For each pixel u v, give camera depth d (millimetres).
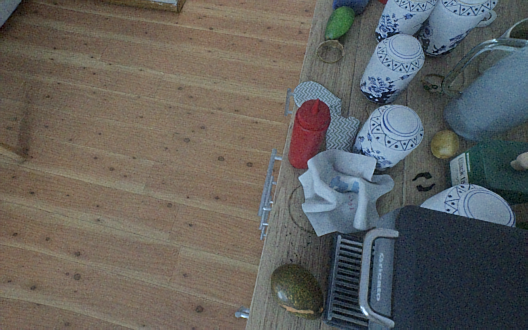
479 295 251
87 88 1781
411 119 459
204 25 1937
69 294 1333
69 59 1878
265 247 528
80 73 1829
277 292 440
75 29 1979
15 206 1509
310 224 540
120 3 2043
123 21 1987
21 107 1749
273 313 487
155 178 1532
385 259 295
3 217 1490
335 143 581
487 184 449
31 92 1789
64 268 1378
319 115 426
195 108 1689
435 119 611
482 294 251
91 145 1626
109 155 1597
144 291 1322
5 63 1884
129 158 1584
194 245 1390
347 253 470
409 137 454
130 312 1292
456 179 522
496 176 451
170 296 1309
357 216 495
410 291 254
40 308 1319
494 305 248
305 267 512
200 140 1606
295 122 447
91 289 1336
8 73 1852
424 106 625
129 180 1534
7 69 1865
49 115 1718
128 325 1272
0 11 1931
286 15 1937
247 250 1369
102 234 1431
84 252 1402
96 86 1783
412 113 466
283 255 521
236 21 1937
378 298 291
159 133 1636
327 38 691
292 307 434
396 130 456
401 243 273
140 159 1579
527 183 445
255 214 1432
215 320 1264
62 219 1470
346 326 436
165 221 1441
